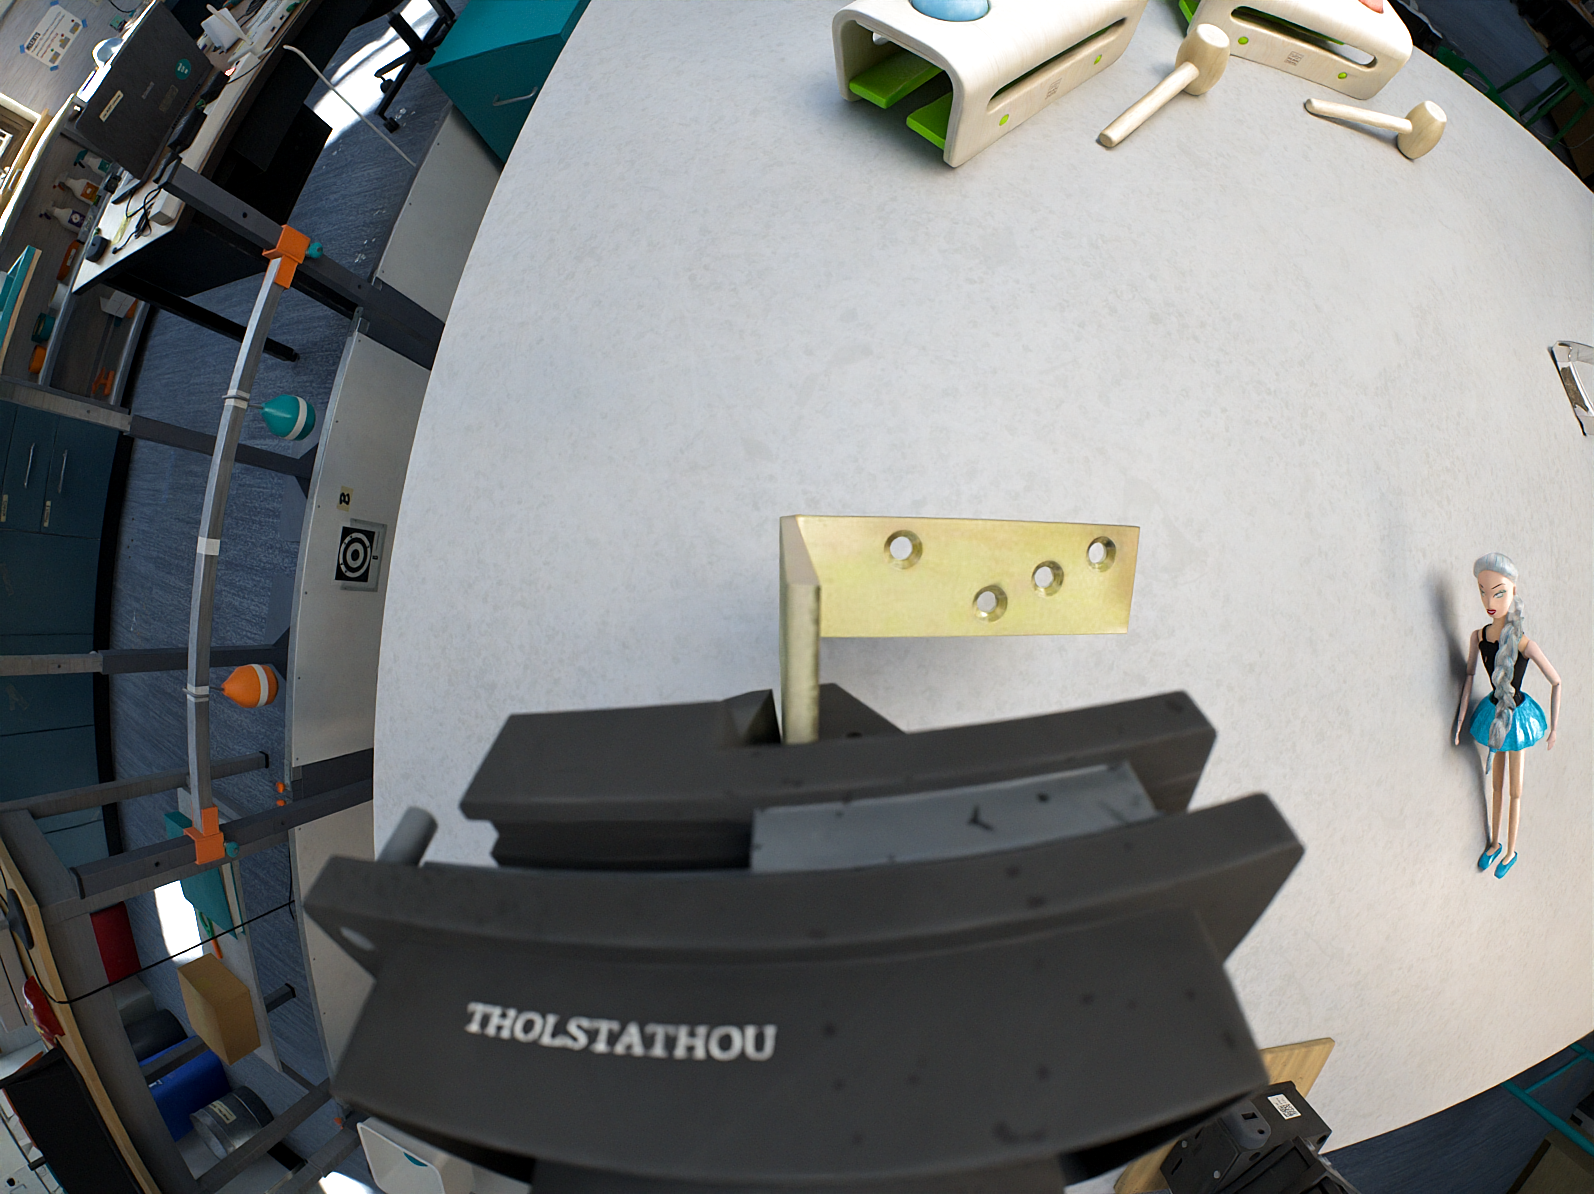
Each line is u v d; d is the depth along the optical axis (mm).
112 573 1450
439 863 60
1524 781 248
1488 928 244
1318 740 288
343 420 950
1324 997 273
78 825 1200
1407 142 255
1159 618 306
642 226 353
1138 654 307
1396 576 281
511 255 366
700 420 343
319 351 1289
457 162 1020
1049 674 314
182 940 1371
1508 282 254
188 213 507
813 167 340
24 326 945
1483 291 261
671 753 63
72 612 1234
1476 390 267
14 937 361
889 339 330
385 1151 701
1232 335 302
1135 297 312
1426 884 263
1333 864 281
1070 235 318
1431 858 264
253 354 536
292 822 694
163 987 1418
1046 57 257
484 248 369
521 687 352
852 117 338
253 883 1288
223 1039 803
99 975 441
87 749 1294
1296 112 291
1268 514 298
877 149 335
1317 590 291
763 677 333
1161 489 308
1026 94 288
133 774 1413
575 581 349
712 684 337
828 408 333
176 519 1376
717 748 64
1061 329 318
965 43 233
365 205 1300
